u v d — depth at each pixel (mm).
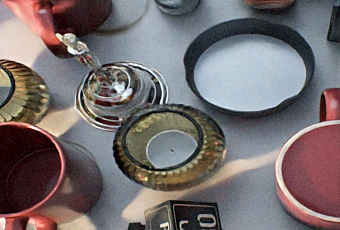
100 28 569
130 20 567
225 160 510
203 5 561
